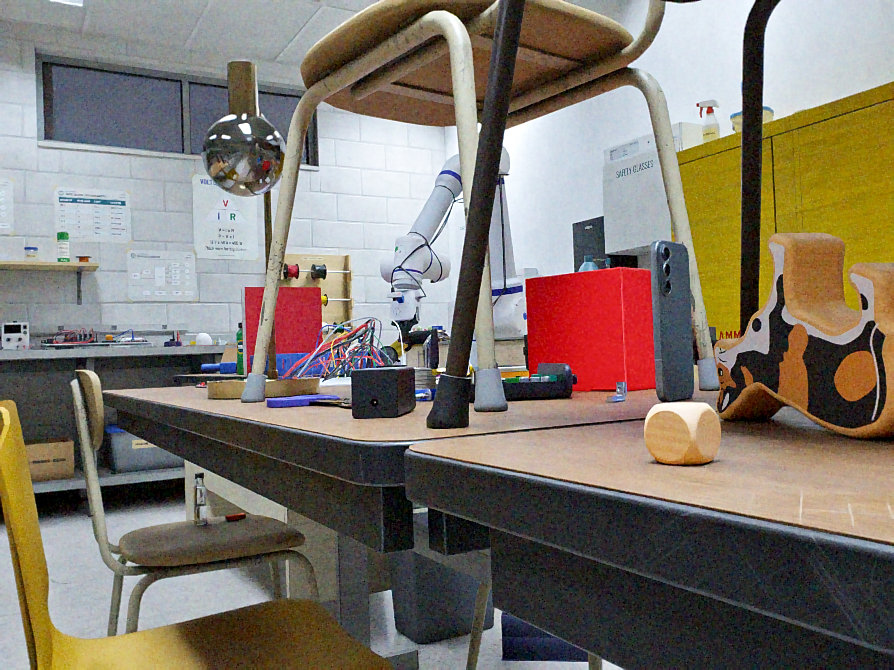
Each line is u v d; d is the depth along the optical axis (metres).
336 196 5.778
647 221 3.941
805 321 0.444
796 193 2.973
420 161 6.129
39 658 0.819
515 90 1.071
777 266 0.468
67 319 4.876
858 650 0.241
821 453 0.363
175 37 5.120
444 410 0.555
